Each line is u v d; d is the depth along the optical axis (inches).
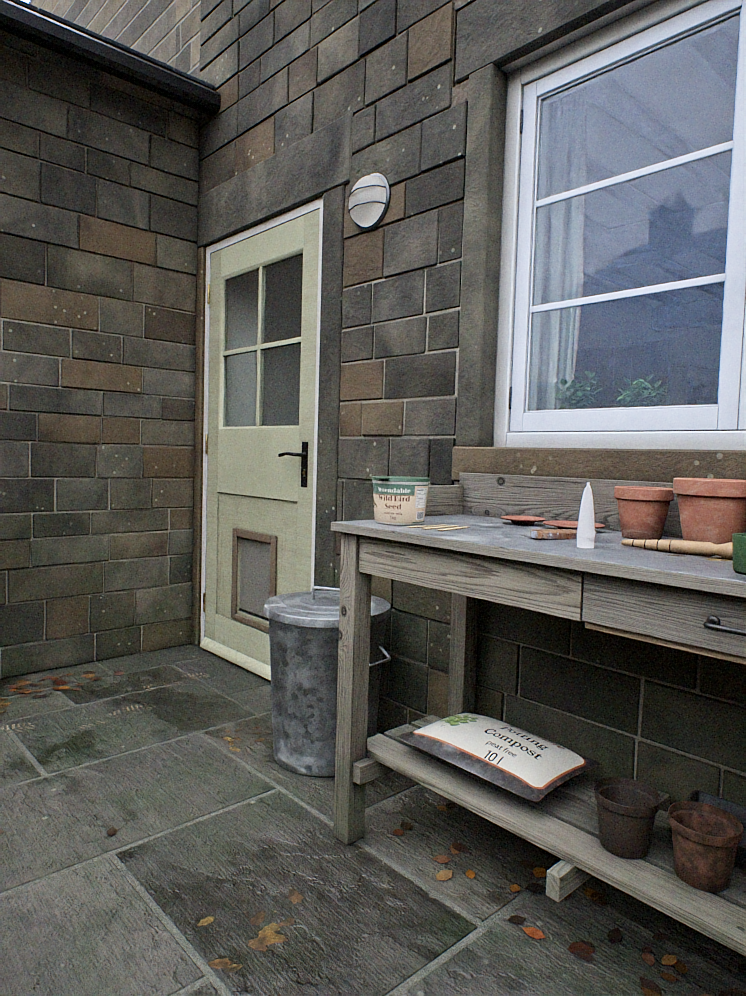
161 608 132.73
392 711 93.76
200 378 133.31
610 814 51.77
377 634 84.41
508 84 81.22
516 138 80.49
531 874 64.48
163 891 60.41
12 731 93.49
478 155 80.73
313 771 82.51
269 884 61.83
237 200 121.53
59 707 102.35
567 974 52.02
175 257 130.08
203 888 60.99
